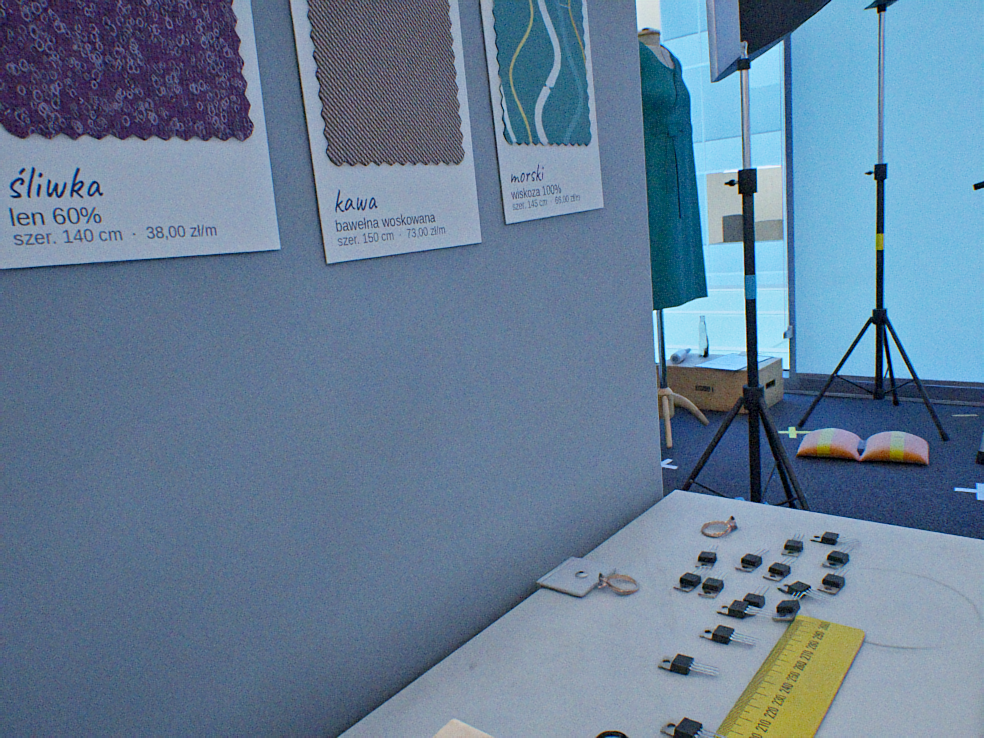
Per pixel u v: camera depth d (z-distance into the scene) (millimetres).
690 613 420
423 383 383
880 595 419
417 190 370
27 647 248
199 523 293
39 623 251
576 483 498
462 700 364
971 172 2993
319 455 335
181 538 287
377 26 344
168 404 281
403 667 383
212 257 291
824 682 346
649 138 2802
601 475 522
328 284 334
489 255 417
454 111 386
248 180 299
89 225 254
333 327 337
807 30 3249
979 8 2864
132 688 276
